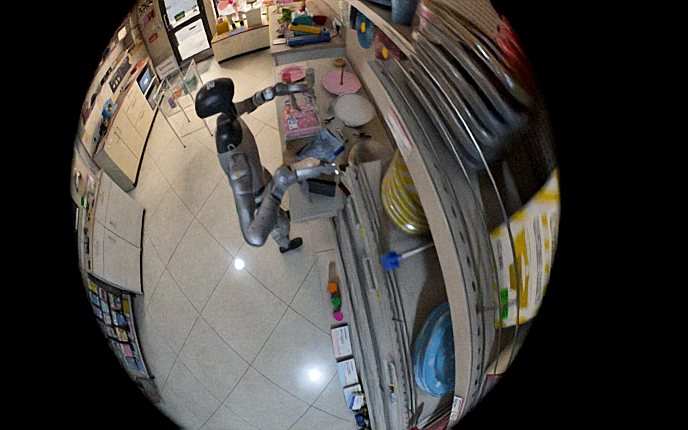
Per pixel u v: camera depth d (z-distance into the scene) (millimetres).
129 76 1681
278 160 1931
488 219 161
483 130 129
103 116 1108
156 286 1395
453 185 179
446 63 142
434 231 183
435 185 185
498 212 163
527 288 70
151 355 1035
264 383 1126
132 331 972
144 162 2019
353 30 973
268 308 1396
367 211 466
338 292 1292
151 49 2118
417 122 213
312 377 1164
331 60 1210
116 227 1117
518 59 97
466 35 97
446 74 159
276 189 601
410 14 322
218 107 476
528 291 67
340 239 1056
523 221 93
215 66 2795
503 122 108
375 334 589
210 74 2695
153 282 1407
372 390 708
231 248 1588
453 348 269
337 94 1015
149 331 1168
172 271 1476
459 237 156
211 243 1602
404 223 410
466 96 130
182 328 1261
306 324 1348
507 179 182
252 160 653
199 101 448
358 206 479
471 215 164
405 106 224
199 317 1327
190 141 2093
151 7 1270
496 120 108
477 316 121
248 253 1573
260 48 2848
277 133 2072
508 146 149
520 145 213
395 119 225
